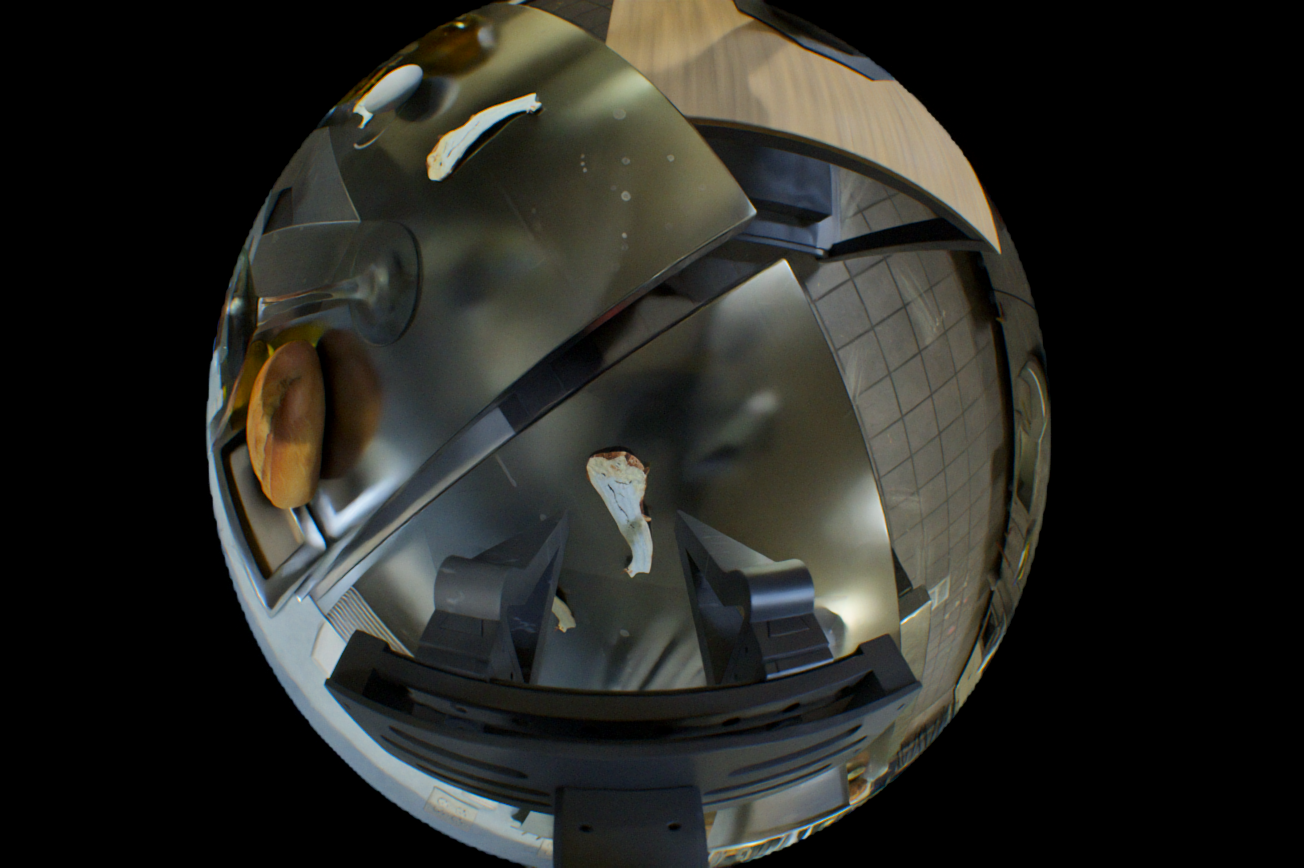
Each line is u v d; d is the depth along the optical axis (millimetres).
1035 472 502
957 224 201
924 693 1447
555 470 183
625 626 212
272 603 154
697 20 160
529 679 95
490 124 125
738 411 157
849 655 67
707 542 120
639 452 172
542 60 112
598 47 106
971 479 955
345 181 146
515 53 109
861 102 162
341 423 209
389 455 206
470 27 92
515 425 1228
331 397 204
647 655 220
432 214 150
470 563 85
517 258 152
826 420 150
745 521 174
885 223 784
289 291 132
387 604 276
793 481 163
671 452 169
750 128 214
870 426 1004
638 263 144
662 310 1023
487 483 195
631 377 161
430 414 188
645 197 134
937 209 205
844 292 897
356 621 270
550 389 1162
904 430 981
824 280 900
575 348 1104
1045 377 303
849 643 191
